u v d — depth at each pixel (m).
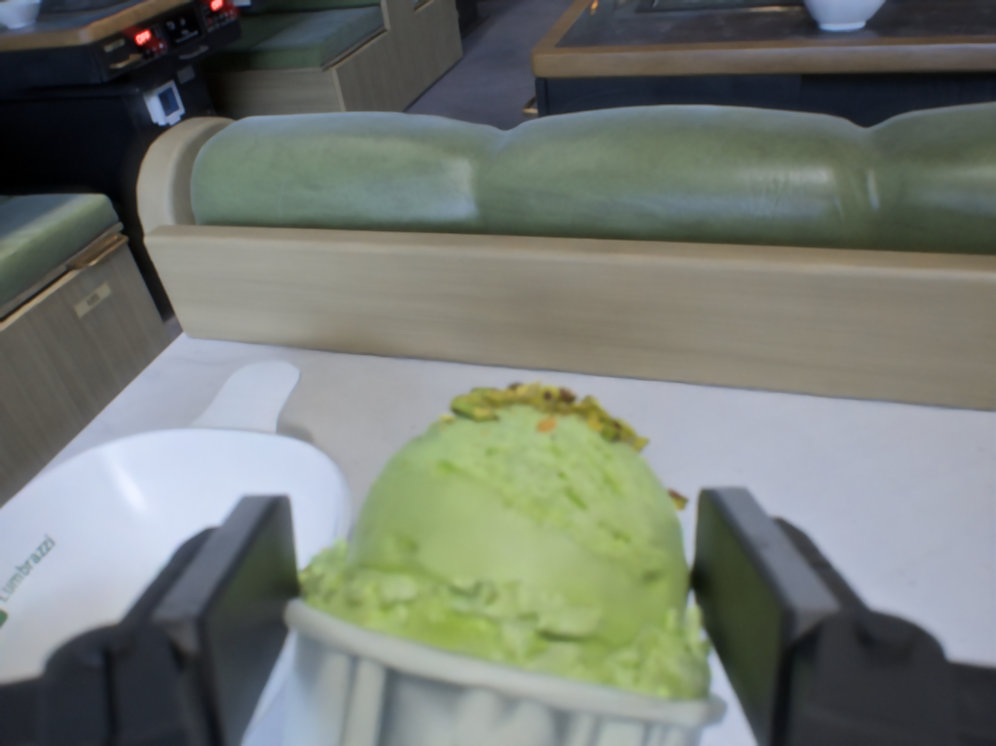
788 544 0.100
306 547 0.238
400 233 0.324
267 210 0.392
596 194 0.338
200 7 2.077
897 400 0.290
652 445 0.290
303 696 0.108
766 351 0.293
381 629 0.102
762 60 0.962
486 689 0.092
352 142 0.380
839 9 0.949
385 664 0.097
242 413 0.255
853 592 0.096
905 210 0.305
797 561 0.095
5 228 1.624
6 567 0.226
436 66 3.495
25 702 0.077
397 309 0.336
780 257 0.273
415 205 0.370
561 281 0.301
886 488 0.260
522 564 0.104
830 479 0.266
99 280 1.693
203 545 0.109
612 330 0.309
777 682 0.088
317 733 0.104
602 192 0.337
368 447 0.309
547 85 1.077
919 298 0.262
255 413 0.255
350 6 3.062
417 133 0.379
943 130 0.313
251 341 0.377
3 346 1.481
